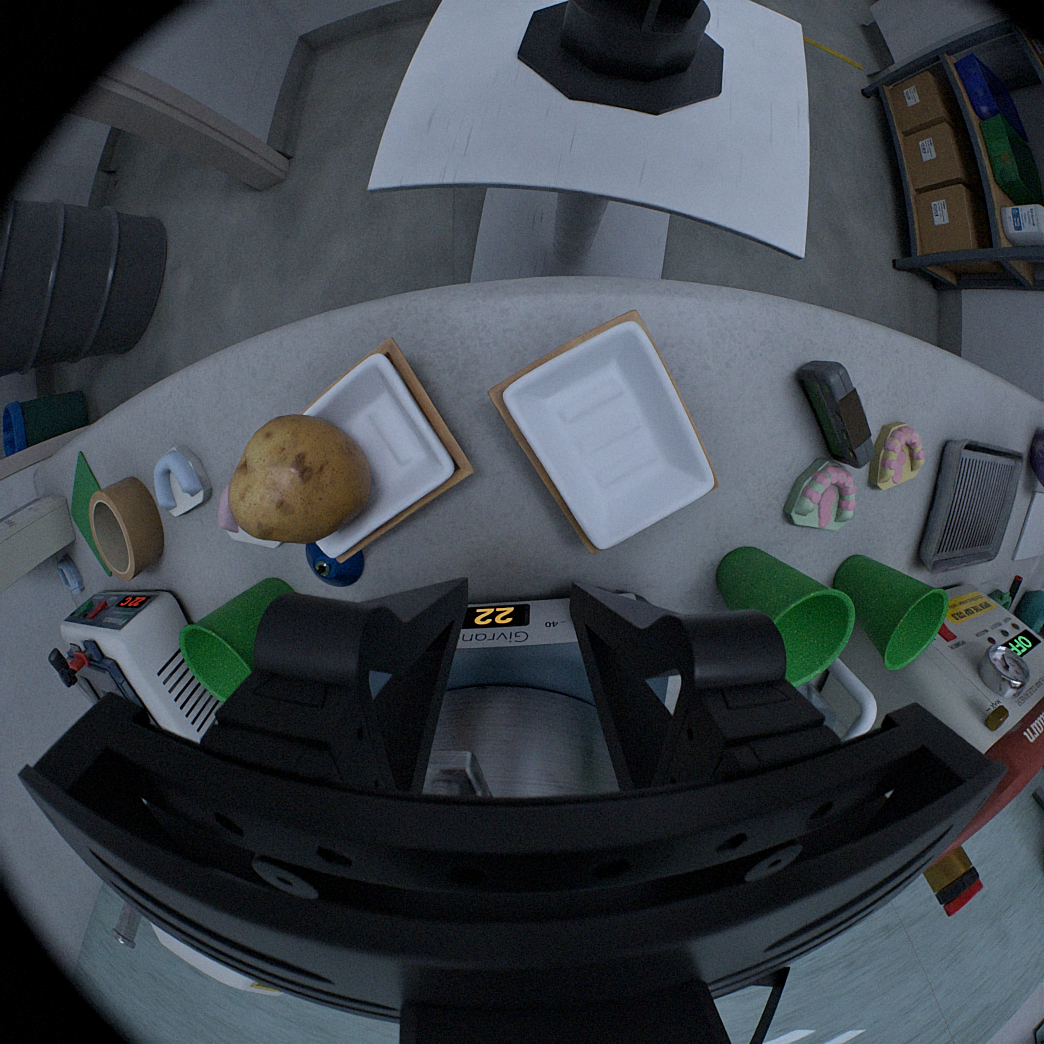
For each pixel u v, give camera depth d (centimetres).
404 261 82.3
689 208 25.0
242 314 77.0
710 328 22.7
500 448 24.9
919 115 37.7
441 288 20.4
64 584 19.4
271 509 14.2
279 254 71.5
